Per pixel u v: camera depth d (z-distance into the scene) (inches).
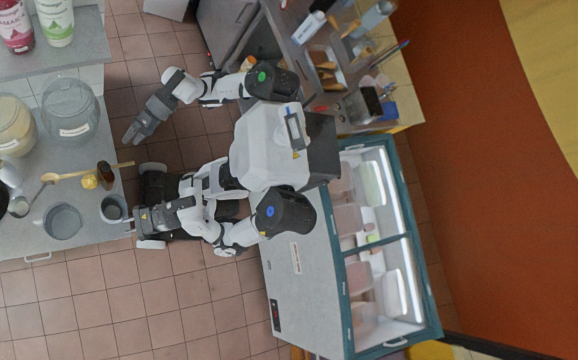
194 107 87.67
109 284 82.65
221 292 82.26
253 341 80.76
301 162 29.89
